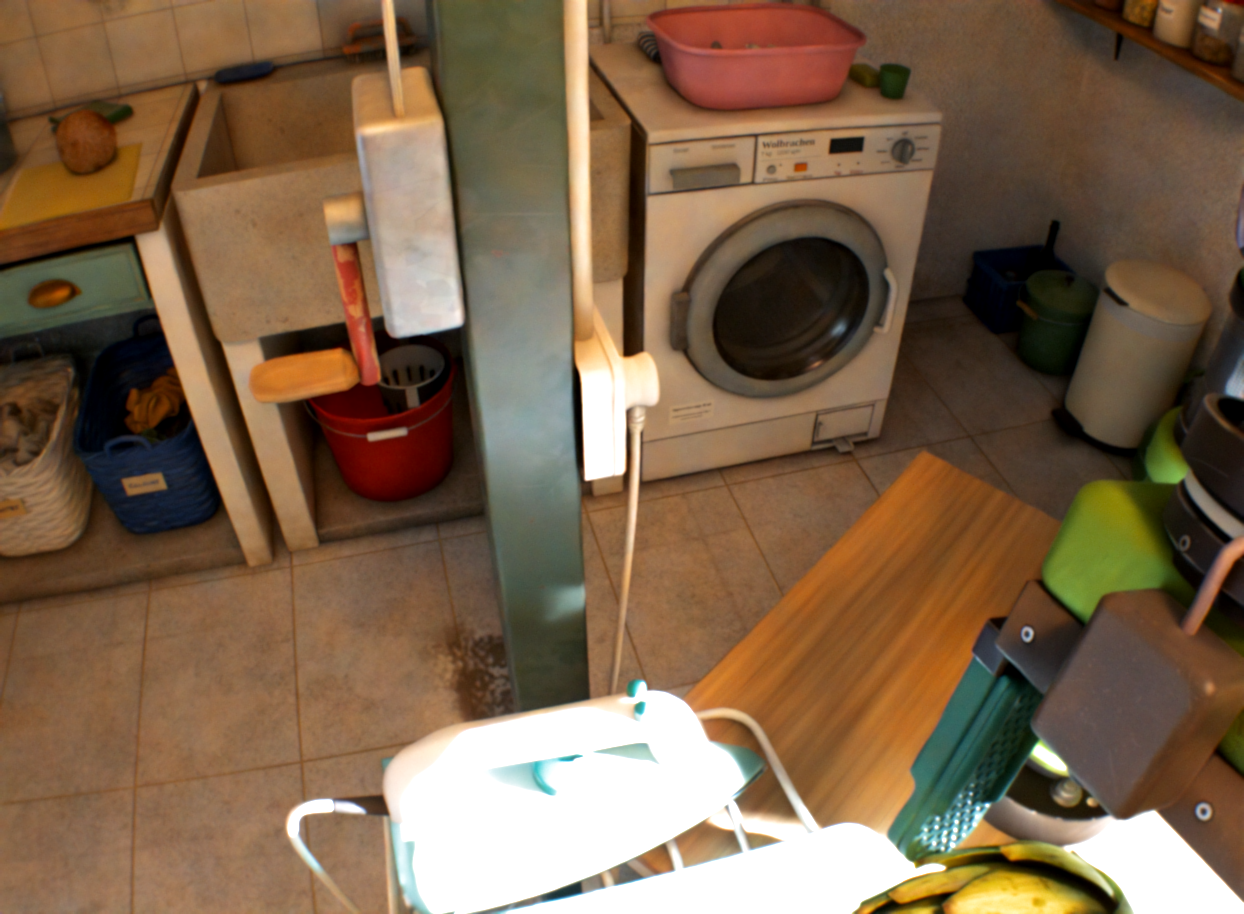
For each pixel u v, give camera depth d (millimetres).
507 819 585
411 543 2061
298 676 1783
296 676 1785
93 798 1540
